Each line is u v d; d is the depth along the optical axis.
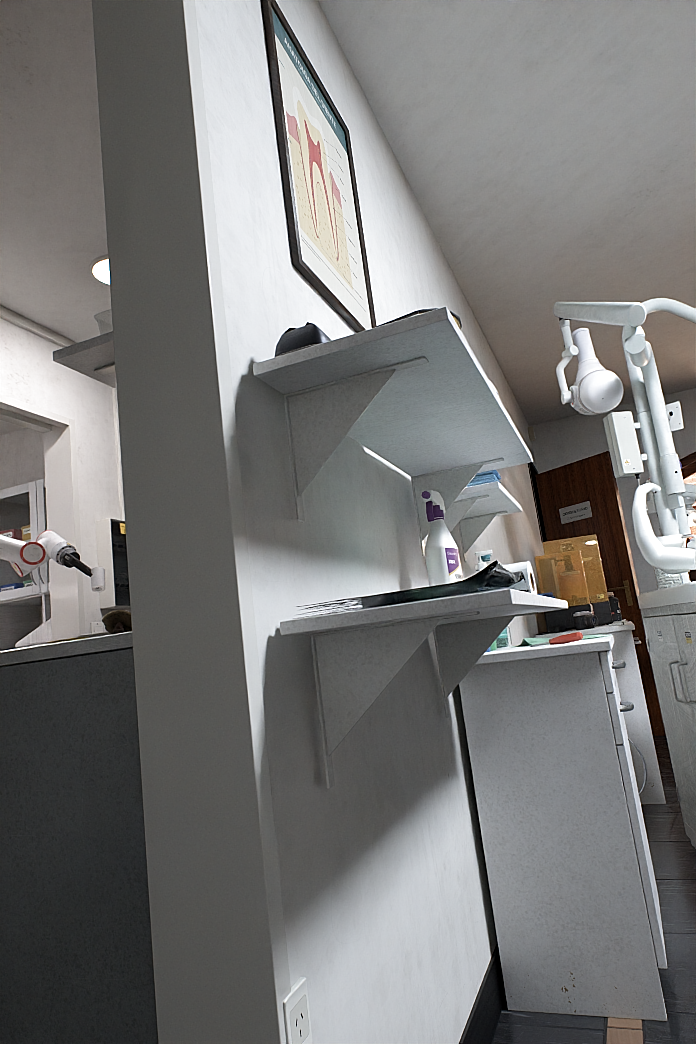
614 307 1.990
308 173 1.374
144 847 0.977
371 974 0.985
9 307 2.945
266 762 0.812
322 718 0.946
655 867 2.317
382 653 0.932
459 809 1.576
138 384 0.923
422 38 1.877
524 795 1.611
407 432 1.300
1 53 1.766
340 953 0.910
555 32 1.911
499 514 2.123
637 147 2.428
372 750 1.146
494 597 0.789
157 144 0.966
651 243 3.076
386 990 1.023
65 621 3.057
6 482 4.335
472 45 1.920
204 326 0.895
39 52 1.777
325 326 1.321
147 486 0.896
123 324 0.947
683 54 2.043
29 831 1.057
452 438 1.378
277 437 1.023
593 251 3.083
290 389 1.017
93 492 3.274
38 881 1.039
